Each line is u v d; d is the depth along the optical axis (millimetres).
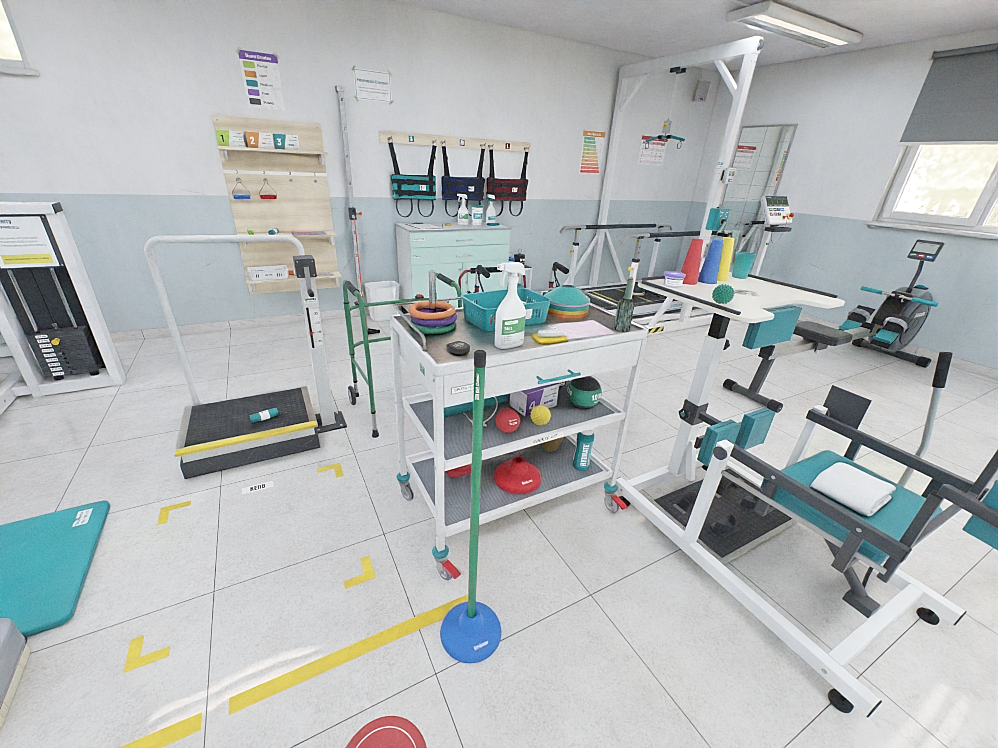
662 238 5651
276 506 1866
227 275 3510
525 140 4225
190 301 3463
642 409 2778
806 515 1350
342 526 1782
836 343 2885
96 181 2923
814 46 3599
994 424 2817
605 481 2118
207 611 1428
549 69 4050
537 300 1656
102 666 1262
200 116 3035
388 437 2367
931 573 1707
